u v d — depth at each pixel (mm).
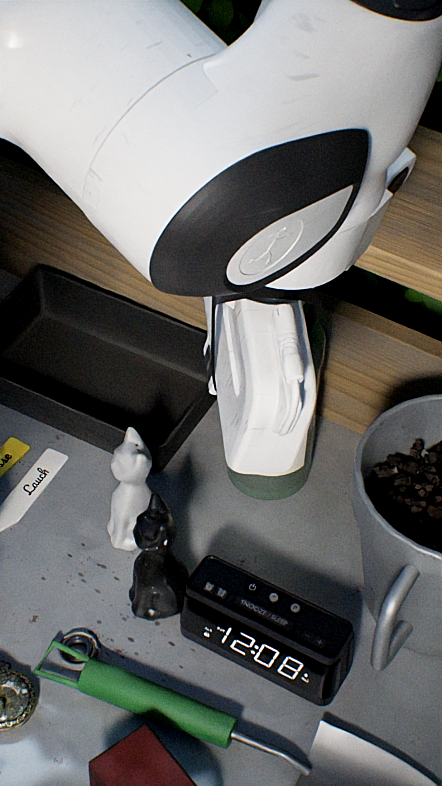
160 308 1212
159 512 975
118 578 1059
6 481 1126
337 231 633
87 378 1208
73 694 986
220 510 1109
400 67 545
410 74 553
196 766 948
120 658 1008
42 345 1236
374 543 924
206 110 521
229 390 714
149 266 540
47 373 1211
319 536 1093
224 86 525
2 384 1148
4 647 1012
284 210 529
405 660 1013
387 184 678
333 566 1072
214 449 1156
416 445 1000
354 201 576
